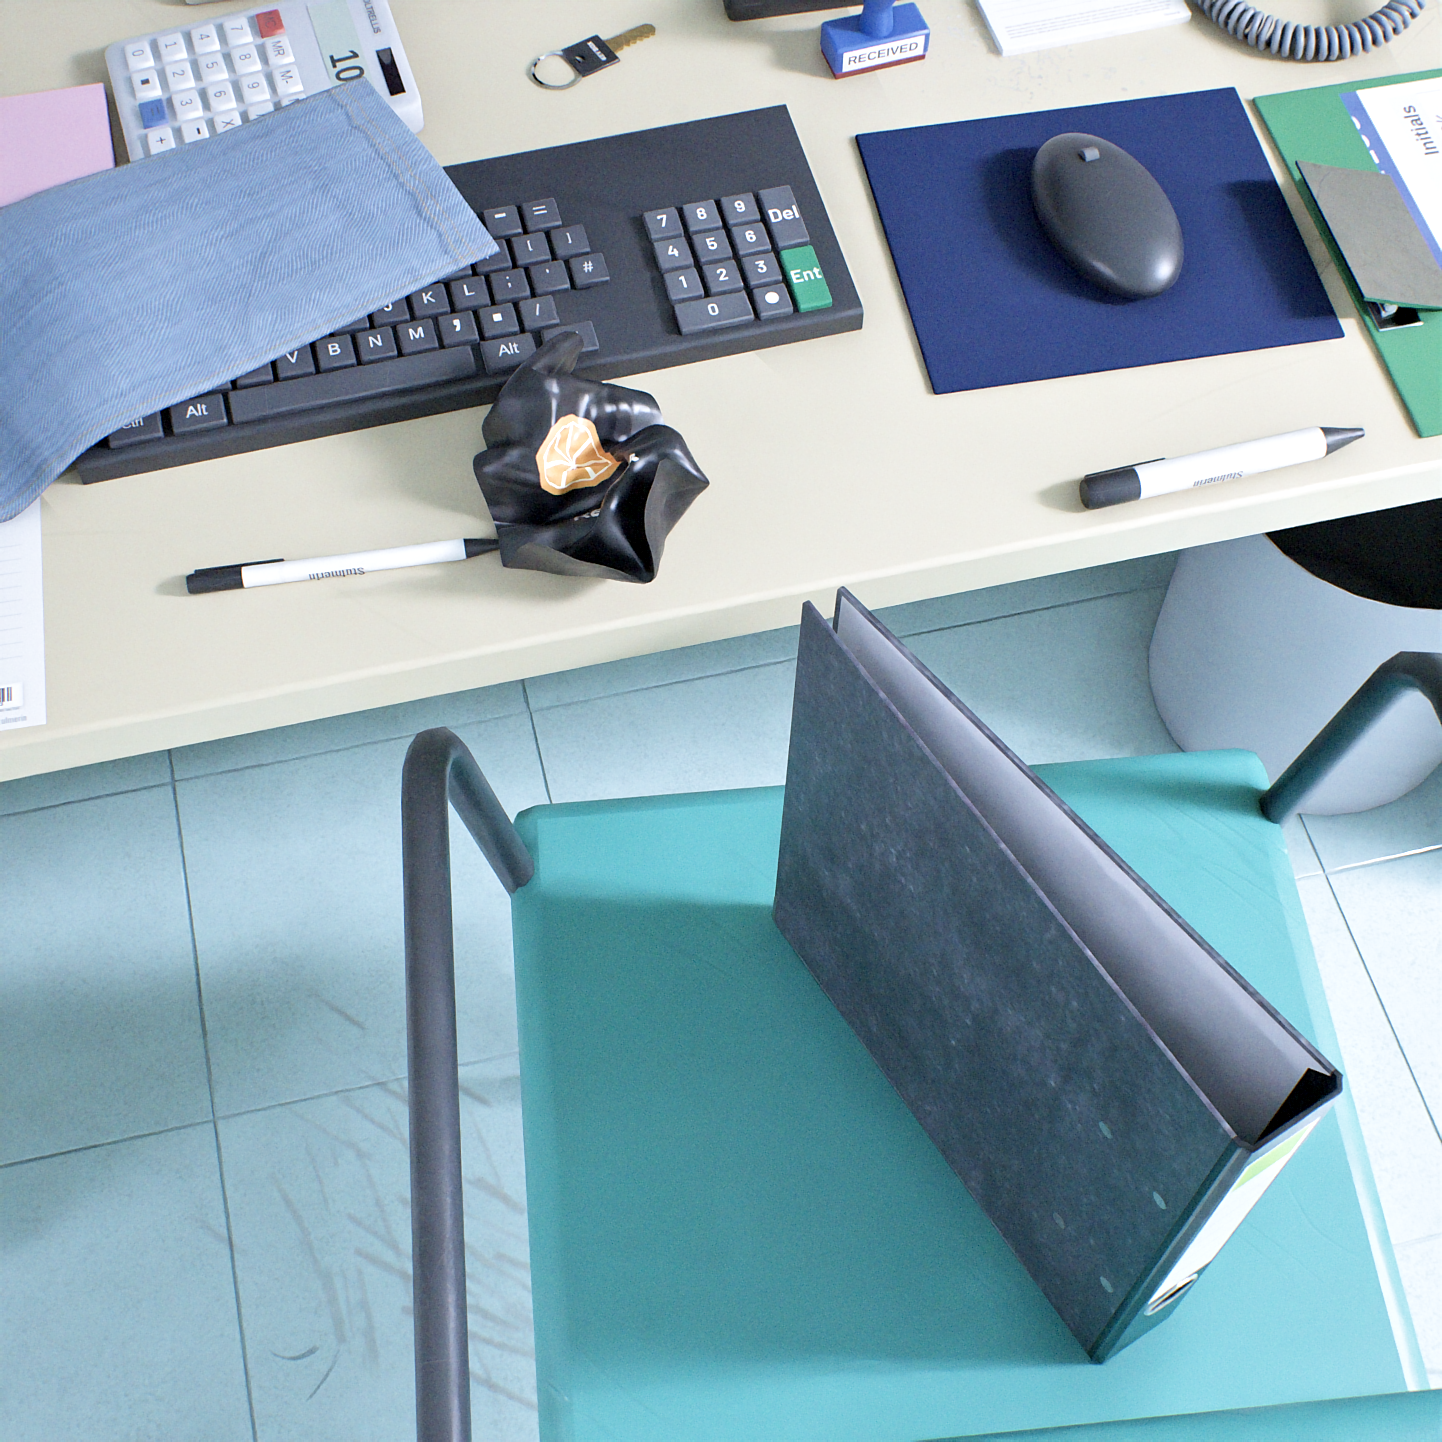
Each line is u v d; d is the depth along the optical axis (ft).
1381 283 3.269
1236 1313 3.472
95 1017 5.314
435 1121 2.956
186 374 3.125
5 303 3.218
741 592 3.031
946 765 2.980
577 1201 3.556
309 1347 4.897
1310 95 3.556
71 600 3.010
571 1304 3.467
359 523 3.086
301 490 3.115
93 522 3.081
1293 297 3.322
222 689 2.936
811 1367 3.419
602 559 2.971
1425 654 3.442
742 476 3.139
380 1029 5.306
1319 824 5.640
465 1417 2.764
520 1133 5.170
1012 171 3.456
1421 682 3.419
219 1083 5.227
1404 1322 3.479
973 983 3.064
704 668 5.871
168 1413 4.816
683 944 3.803
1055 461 3.160
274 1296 4.957
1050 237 3.346
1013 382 3.229
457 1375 2.786
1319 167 3.393
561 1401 3.394
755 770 5.705
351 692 2.981
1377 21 3.580
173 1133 5.160
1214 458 3.106
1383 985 5.402
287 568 3.008
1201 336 3.278
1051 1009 2.848
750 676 5.860
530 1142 3.637
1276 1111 2.765
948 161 3.466
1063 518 3.106
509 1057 5.271
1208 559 5.223
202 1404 4.827
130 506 3.096
